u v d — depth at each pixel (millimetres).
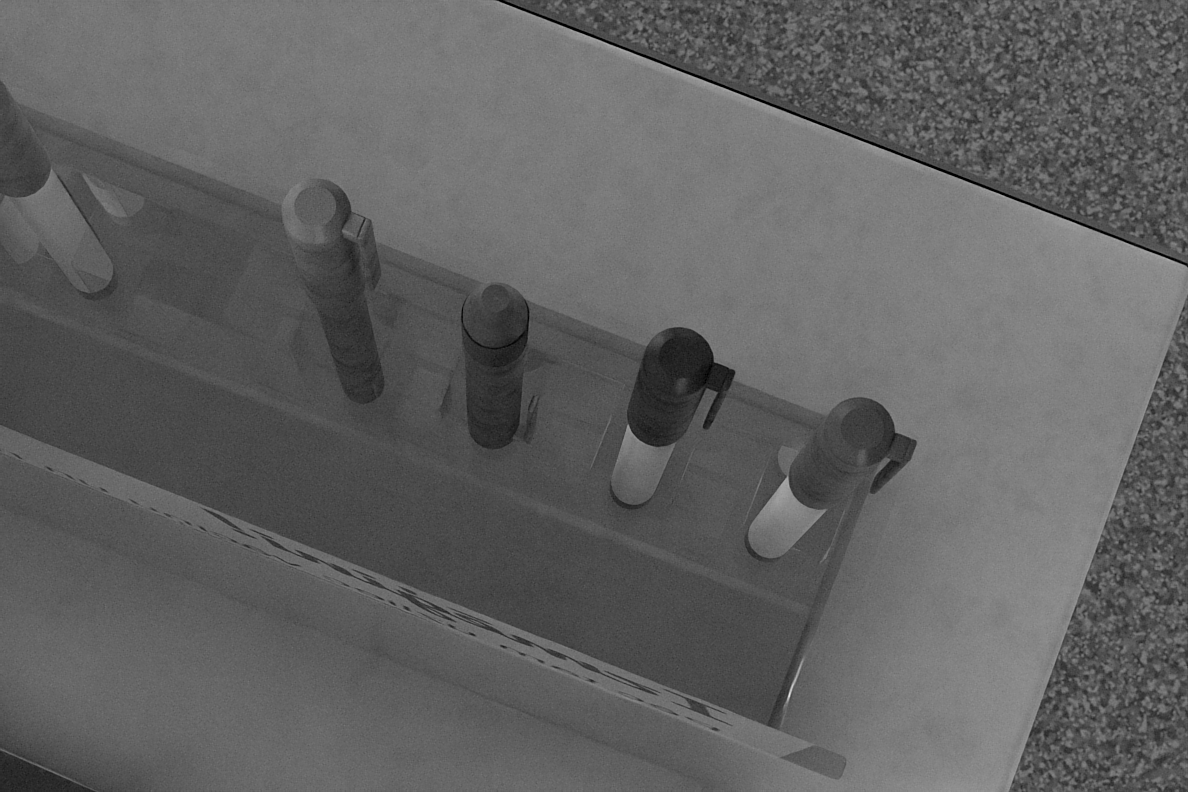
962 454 568
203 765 551
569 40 580
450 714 555
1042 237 576
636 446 474
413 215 572
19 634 554
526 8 582
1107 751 1458
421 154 575
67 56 575
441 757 553
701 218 574
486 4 581
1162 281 575
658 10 1520
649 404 425
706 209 575
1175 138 1517
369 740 553
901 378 570
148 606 556
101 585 557
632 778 554
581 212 574
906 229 575
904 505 565
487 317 419
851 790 555
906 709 558
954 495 566
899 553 564
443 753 553
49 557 557
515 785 553
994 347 572
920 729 557
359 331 482
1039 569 564
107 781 550
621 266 572
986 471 567
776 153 577
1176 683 1465
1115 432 569
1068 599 563
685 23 1519
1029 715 559
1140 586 1473
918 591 562
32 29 576
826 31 1521
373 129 575
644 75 579
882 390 569
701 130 578
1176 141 1517
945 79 1519
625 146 576
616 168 575
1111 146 1515
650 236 573
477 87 577
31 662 553
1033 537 565
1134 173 1513
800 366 570
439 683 556
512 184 574
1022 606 563
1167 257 579
